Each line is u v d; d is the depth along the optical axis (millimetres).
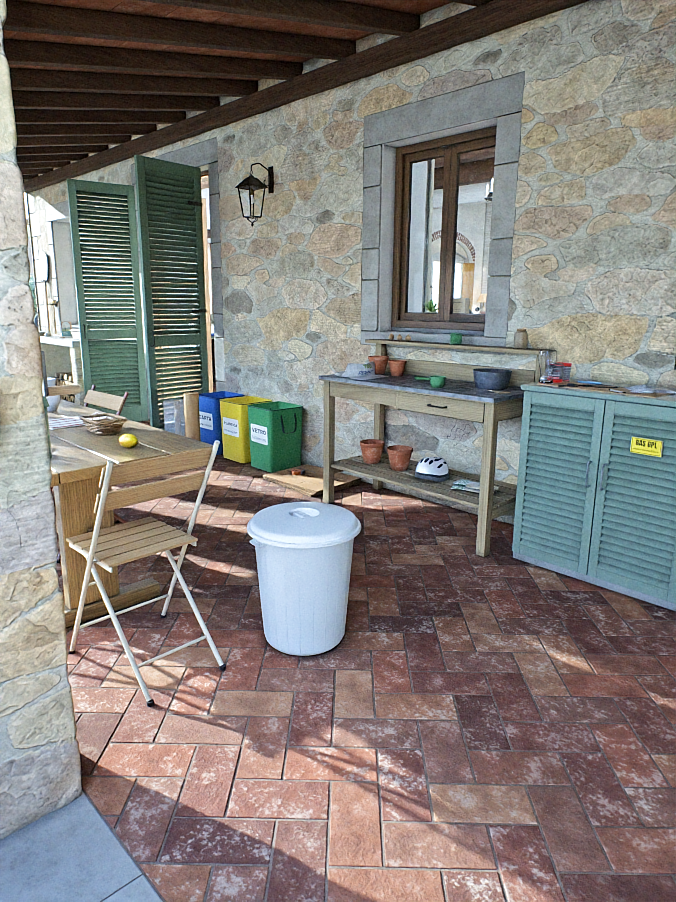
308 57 4470
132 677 2274
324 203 4645
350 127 4355
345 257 4578
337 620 2420
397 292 4471
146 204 5250
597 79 3134
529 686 2243
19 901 1424
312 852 1558
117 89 4241
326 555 2288
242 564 3263
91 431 2821
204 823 1641
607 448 2895
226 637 2552
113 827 1626
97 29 3066
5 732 1553
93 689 2203
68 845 1571
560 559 3155
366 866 1522
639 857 1551
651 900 1439
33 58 3378
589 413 2945
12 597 1508
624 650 2482
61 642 1613
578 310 3384
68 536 2558
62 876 1486
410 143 4168
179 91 4546
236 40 3593
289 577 2297
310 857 1543
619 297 3213
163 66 3879
